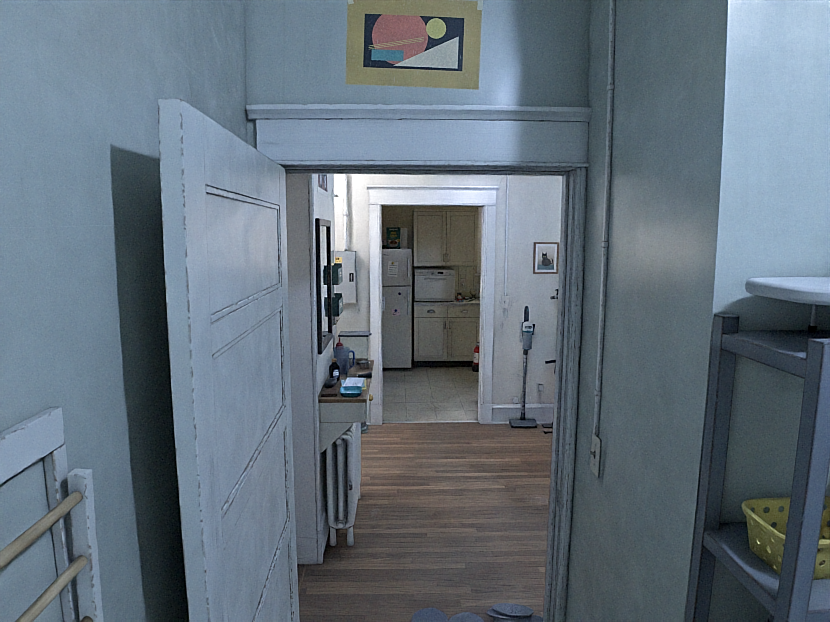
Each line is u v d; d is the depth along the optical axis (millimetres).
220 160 1028
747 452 1080
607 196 1552
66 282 768
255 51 1685
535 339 5554
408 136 1711
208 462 948
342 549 3357
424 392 6769
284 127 1698
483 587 2987
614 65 1506
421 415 5904
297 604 1888
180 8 1163
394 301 7722
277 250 1633
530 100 1724
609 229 1562
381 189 5299
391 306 7731
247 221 1267
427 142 1715
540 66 1711
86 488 716
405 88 1711
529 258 5445
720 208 1015
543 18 1692
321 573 3110
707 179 1053
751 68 982
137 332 988
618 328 1500
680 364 1163
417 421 5703
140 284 1000
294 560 1842
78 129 792
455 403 6328
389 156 1718
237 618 1137
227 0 1489
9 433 625
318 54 1691
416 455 4826
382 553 3317
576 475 1851
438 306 7891
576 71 1716
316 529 3168
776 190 1013
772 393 1065
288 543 1763
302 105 1668
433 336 7954
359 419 3222
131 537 952
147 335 1029
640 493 1353
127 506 941
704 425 1070
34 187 694
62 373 758
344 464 3469
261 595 1361
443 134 1713
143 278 1012
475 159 1725
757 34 974
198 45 1277
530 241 5423
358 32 1684
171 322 862
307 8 1672
